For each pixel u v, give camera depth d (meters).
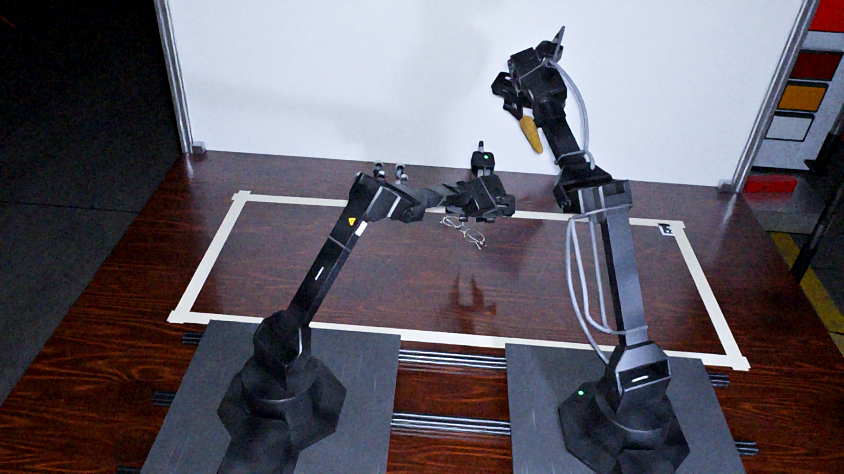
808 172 3.722
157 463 1.022
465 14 1.590
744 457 1.109
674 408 1.154
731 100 1.674
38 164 3.436
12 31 4.946
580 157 1.103
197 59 1.707
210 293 1.382
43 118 3.849
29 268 2.765
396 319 1.343
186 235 1.541
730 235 1.637
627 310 1.016
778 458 1.111
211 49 1.688
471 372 1.236
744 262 1.550
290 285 1.414
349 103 1.752
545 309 1.387
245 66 1.710
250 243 1.527
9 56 4.563
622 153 1.786
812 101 2.431
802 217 2.421
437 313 1.363
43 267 2.774
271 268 1.457
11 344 2.418
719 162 1.782
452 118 1.758
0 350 2.392
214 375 1.170
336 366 1.199
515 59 1.180
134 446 1.075
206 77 1.736
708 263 1.541
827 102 2.459
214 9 1.625
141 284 1.396
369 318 1.342
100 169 3.422
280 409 1.039
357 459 1.044
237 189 1.709
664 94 1.677
